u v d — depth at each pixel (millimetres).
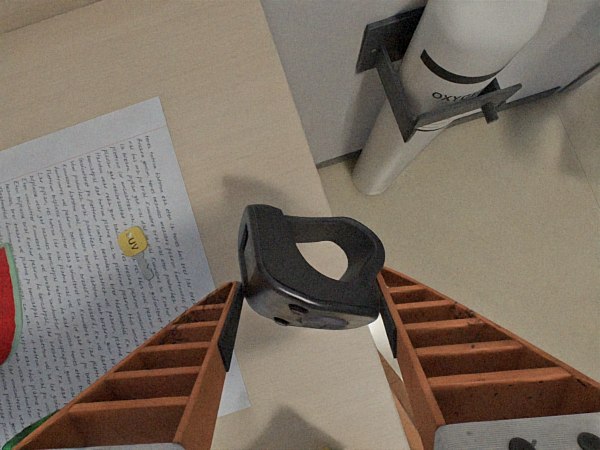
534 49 801
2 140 317
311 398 277
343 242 136
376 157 851
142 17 326
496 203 1180
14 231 305
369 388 276
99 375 286
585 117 1203
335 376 278
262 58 315
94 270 297
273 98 310
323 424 274
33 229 304
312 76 620
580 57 948
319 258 290
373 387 275
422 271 1163
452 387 76
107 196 305
